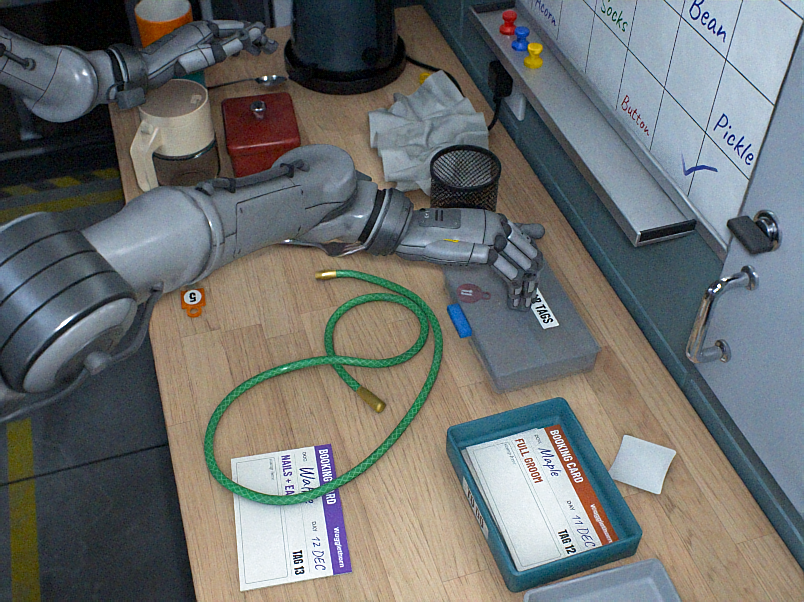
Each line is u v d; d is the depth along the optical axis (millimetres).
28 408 592
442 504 881
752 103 743
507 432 931
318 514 872
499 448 913
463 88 1368
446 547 850
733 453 916
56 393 591
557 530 850
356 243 1118
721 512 875
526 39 1090
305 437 935
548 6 1061
